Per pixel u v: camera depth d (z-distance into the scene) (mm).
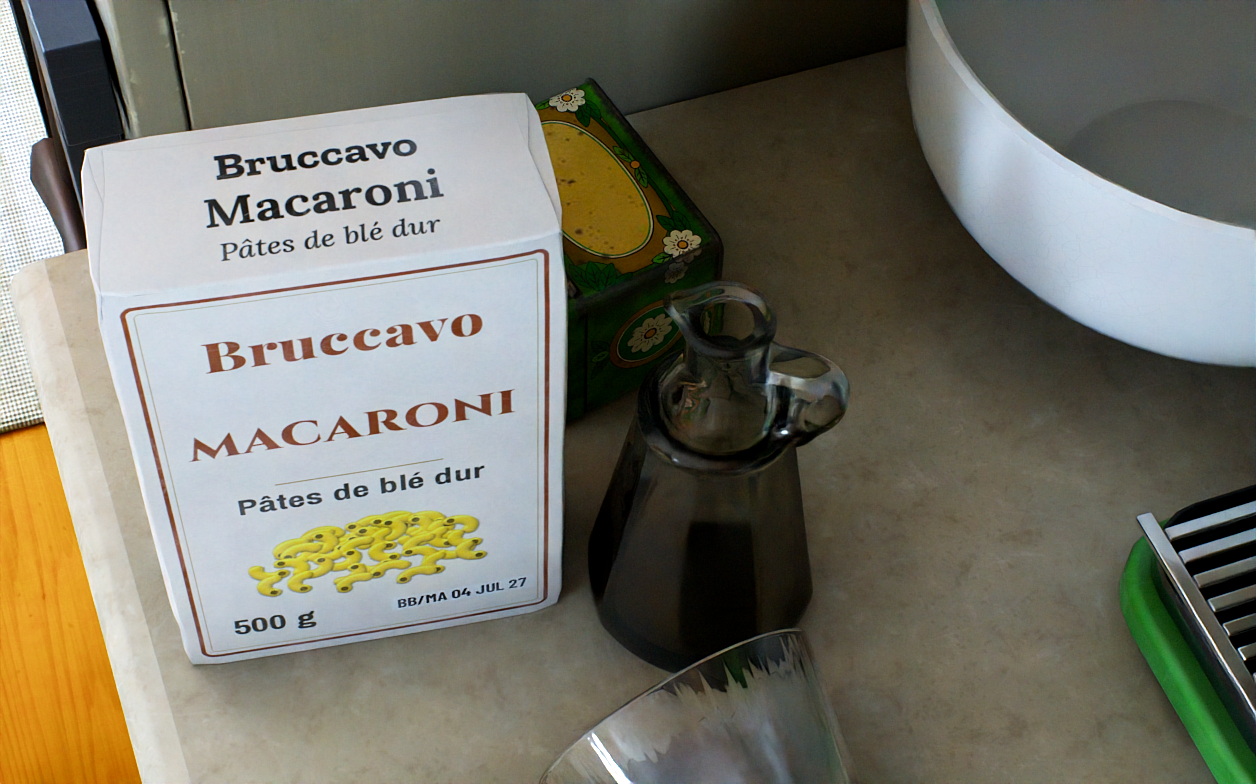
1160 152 820
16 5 1060
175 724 683
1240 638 687
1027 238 701
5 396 1865
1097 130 826
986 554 729
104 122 781
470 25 778
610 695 694
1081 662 707
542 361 603
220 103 764
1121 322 705
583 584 717
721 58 839
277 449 610
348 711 687
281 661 697
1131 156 818
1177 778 683
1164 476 750
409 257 557
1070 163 663
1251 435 762
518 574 689
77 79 766
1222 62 836
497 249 562
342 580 669
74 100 771
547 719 688
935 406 765
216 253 556
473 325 584
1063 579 725
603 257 717
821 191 822
